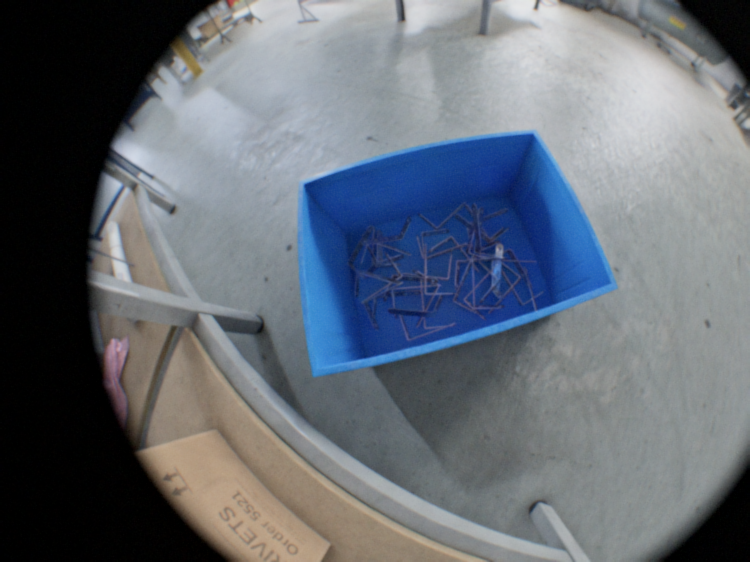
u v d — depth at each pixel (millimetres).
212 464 207
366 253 644
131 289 206
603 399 525
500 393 540
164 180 797
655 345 561
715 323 571
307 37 1201
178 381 292
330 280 476
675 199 724
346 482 279
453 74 912
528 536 410
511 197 689
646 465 451
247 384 319
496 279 608
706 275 626
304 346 569
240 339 567
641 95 962
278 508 229
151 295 247
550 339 577
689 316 583
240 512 174
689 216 702
